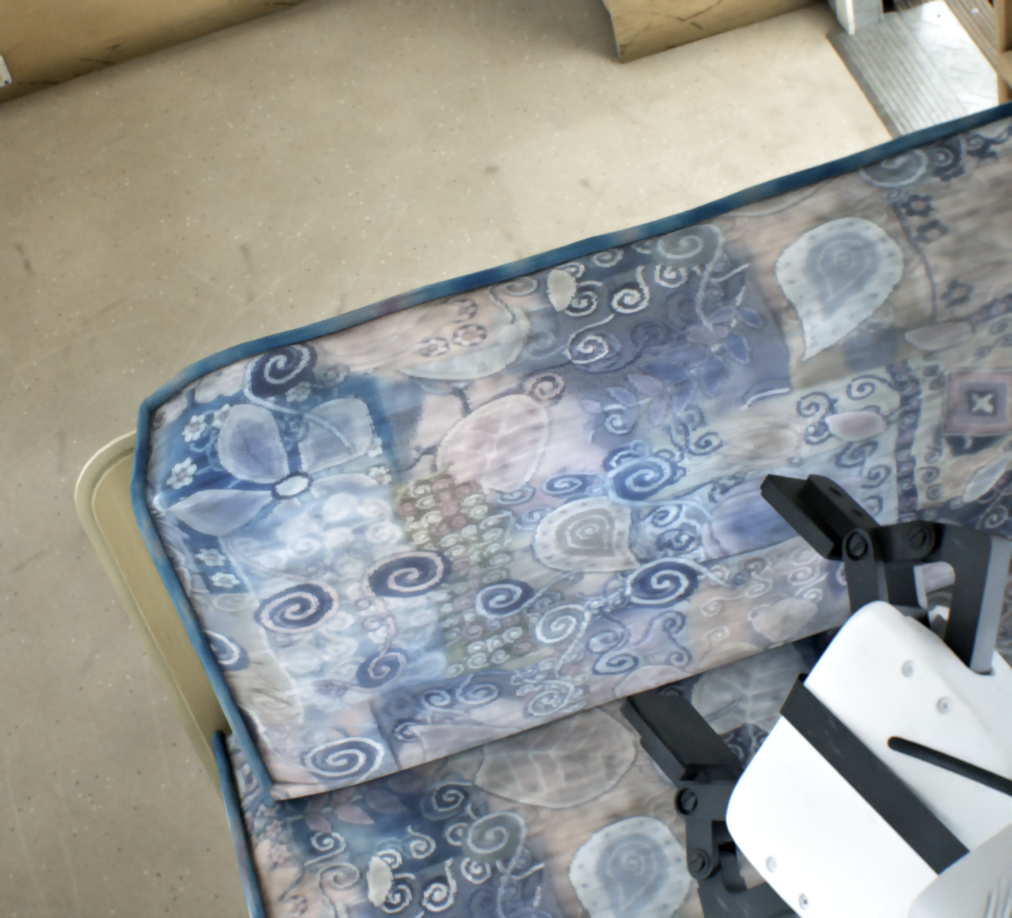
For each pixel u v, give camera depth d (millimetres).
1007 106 1409
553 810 1552
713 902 747
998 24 1827
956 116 2565
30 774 2240
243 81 2923
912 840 655
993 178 1377
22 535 2466
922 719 672
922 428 1455
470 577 1463
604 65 2777
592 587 1501
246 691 1516
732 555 1501
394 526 1409
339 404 1372
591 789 1556
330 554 1416
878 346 1389
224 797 1634
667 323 1367
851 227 1380
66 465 2523
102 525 1521
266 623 1457
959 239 1363
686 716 783
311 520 1392
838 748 691
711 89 2701
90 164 2880
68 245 2781
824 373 1395
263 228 2716
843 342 1380
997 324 1402
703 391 1384
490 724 1585
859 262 1365
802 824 701
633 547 1478
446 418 1367
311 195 2737
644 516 1456
